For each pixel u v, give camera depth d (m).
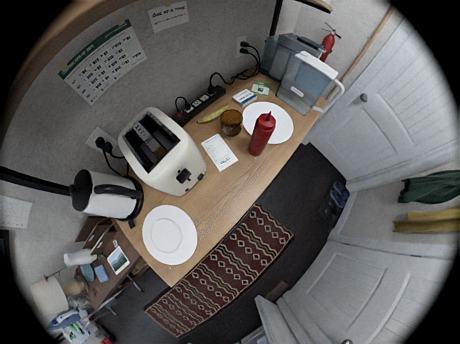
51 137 0.135
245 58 0.545
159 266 0.366
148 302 0.989
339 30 0.316
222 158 0.461
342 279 0.665
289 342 0.440
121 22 0.102
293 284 1.097
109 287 0.390
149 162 0.313
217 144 0.473
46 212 0.175
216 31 0.307
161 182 0.262
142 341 0.753
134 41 0.171
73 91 0.134
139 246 0.379
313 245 1.205
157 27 0.178
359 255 0.680
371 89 0.495
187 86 0.456
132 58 0.208
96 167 0.341
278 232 1.237
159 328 0.882
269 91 0.552
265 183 0.442
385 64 0.254
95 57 0.125
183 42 0.276
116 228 0.479
